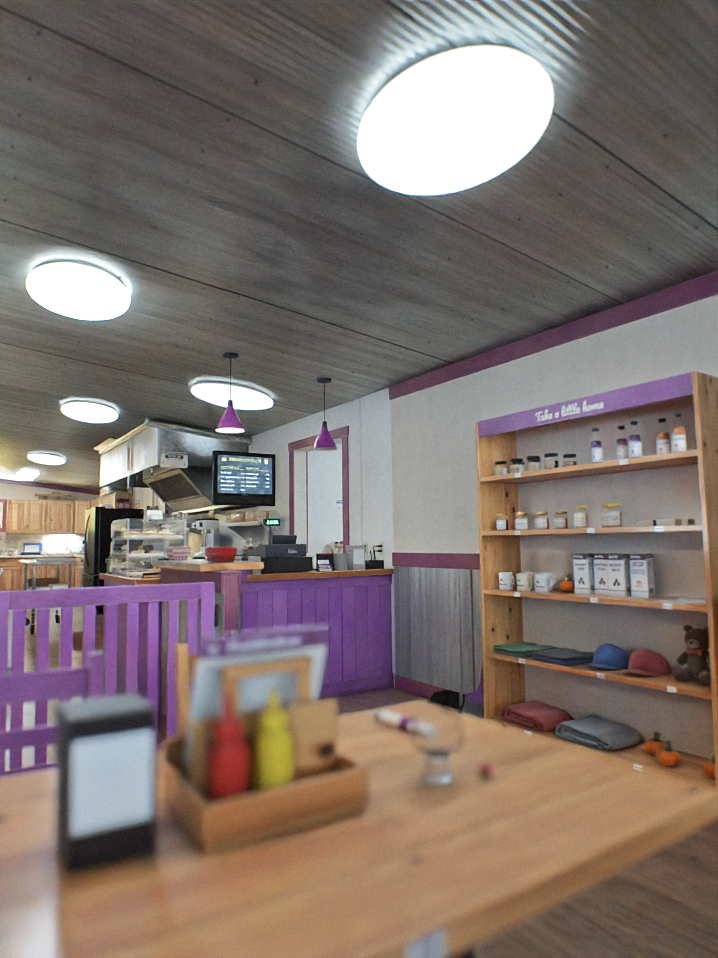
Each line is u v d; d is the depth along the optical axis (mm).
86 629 2767
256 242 3018
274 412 6254
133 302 3816
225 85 2029
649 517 3164
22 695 1463
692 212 2515
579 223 2662
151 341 4473
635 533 3226
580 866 779
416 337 4072
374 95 2026
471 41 1787
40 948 614
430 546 4639
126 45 1887
